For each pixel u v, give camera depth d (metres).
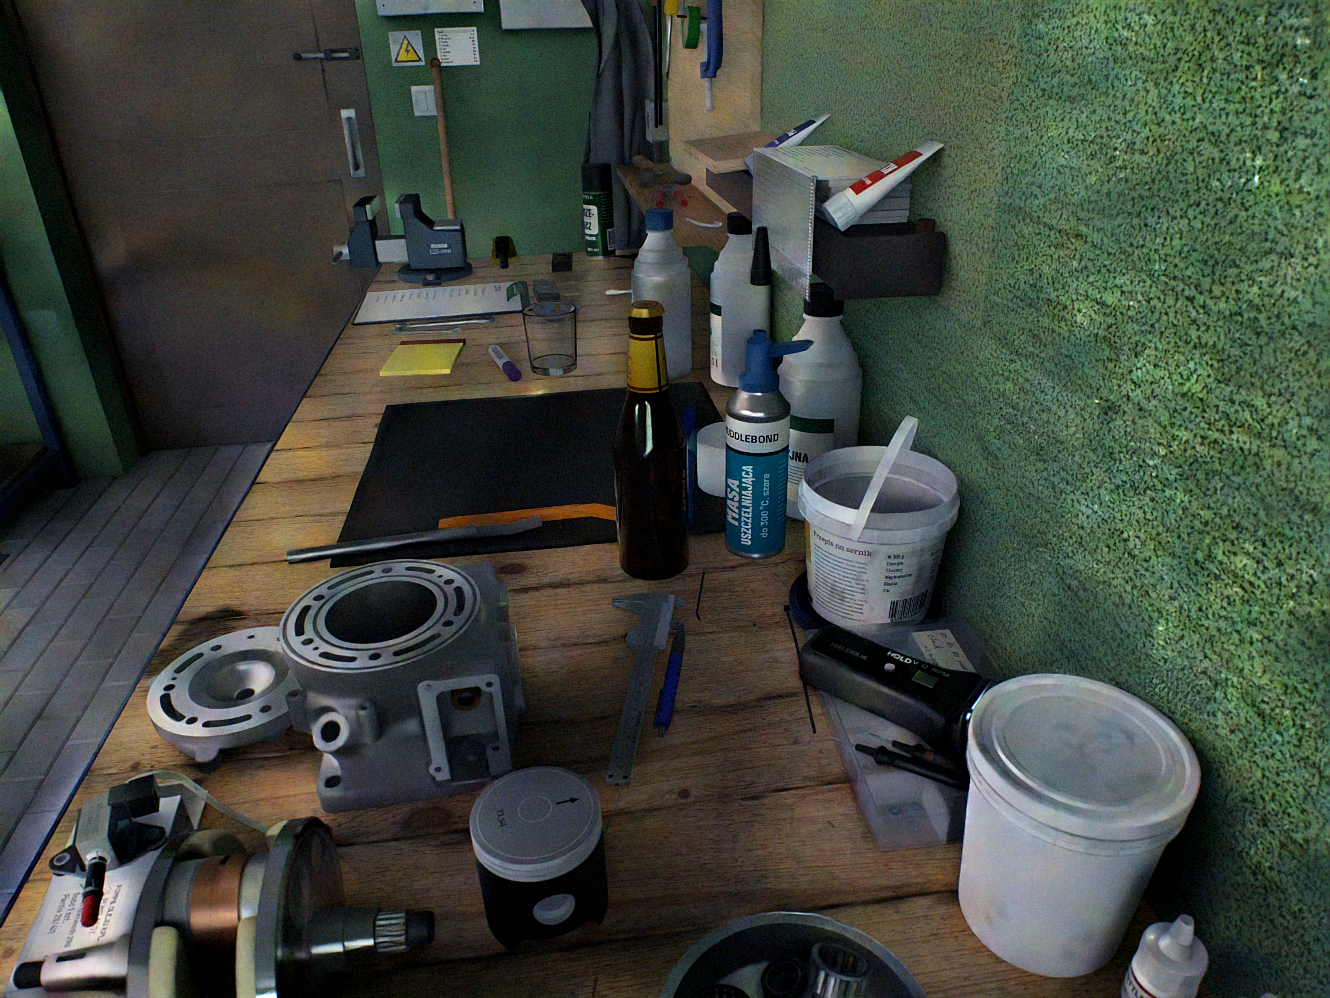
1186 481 0.458
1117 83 0.481
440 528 0.908
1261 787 0.422
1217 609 0.443
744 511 0.837
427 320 1.602
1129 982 0.417
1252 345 0.405
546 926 0.482
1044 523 0.601
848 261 0.704
